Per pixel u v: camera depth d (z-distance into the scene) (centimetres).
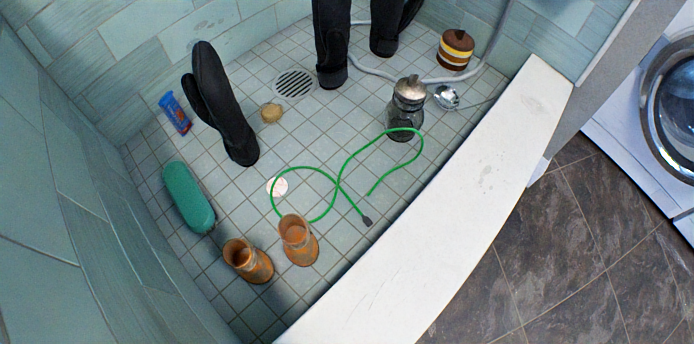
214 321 39.1
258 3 65.4
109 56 44.7
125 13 42.0
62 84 39.2
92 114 48.5
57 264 15.3
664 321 60.9
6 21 24.3
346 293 36.3
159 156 58.3
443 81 68.0
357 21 77.9
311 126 61.9
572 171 91.5
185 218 47.6
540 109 51.5
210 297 45.2
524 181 43.9
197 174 56.3
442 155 58.9
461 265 37.8
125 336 17.4
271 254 49.3
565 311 68.4
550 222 82.4
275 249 49.7
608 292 69.5
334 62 55.6
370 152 59.0
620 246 76.8
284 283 47.0
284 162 57.8
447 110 64.5
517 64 65.6
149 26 48.0
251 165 57.0
